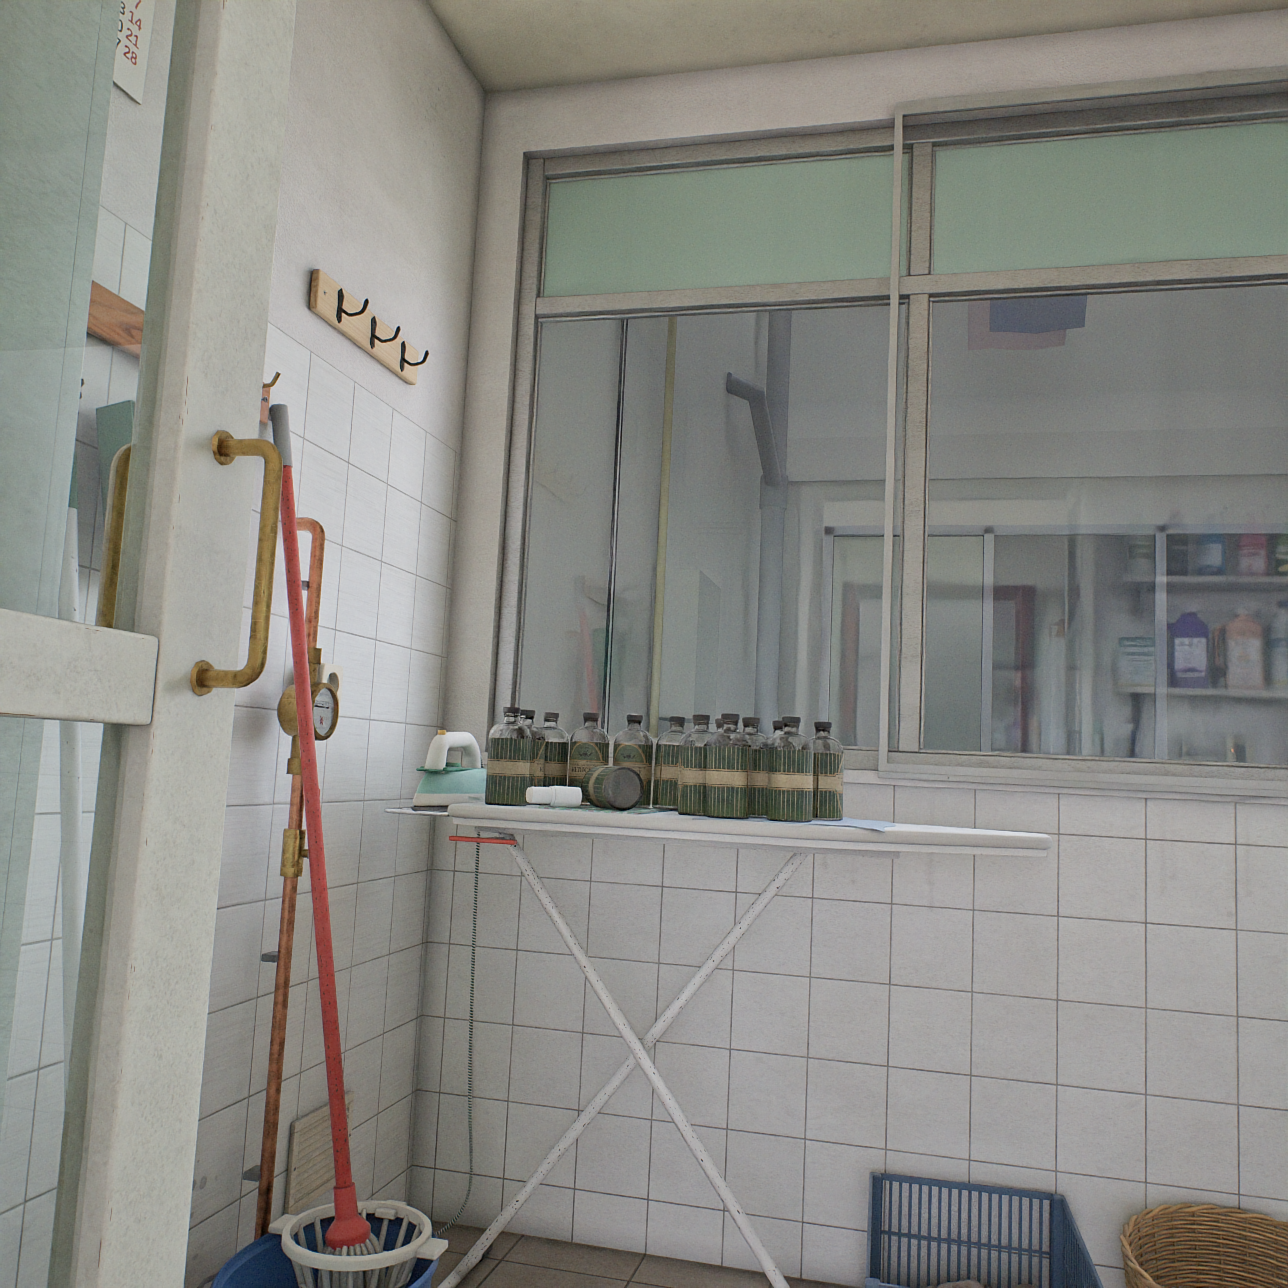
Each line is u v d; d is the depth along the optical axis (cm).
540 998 228.9
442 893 236.6
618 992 225.2
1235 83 214.3
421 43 225.3
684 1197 217.4
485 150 255.7
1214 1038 198.8
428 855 235.9
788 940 218.4
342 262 197.1
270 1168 168.9
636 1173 220.2
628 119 248.0
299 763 174.2
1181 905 202.6
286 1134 185.0
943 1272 204.9
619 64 244.4
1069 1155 202.2
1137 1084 200.9
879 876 215.7
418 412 227.3
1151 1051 201.0
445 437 240.2
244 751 171.5
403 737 223.5
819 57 238.7
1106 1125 201.3
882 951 214.0
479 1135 228.6
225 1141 168.8
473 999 222.1
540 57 243.3
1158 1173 198.4
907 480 227.1
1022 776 208.8
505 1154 226.9
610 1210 220.5
